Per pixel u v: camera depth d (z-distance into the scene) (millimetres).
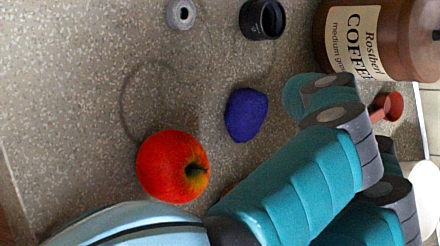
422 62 875
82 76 698
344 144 136
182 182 719
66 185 691
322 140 135
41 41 664
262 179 125
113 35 722
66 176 691
